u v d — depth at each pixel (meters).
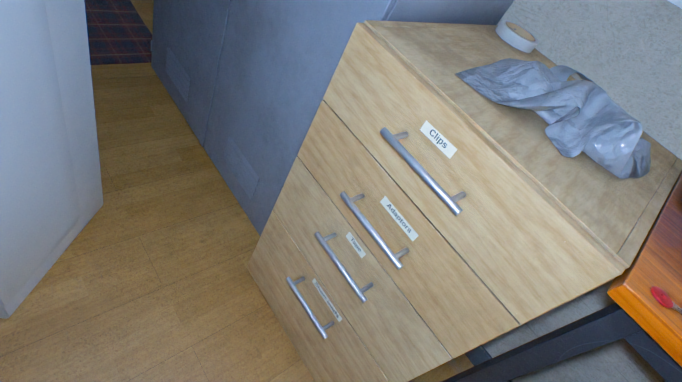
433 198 0.571
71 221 0.968
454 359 1.300
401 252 0.625
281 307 1.059
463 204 0.535
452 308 0.599
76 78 0.758
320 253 0.840
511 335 1.183
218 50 1.115
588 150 0.563
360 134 0.651
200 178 1.393
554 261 0.460
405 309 0.681
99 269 1.054
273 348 1.093
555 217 0.446
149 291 1.066
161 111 1.540
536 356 0.522
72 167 0.869
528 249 0.481
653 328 0.384
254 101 1.048
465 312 0.582
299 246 0.900
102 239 1.111
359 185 0.686
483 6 0.843
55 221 0.890
